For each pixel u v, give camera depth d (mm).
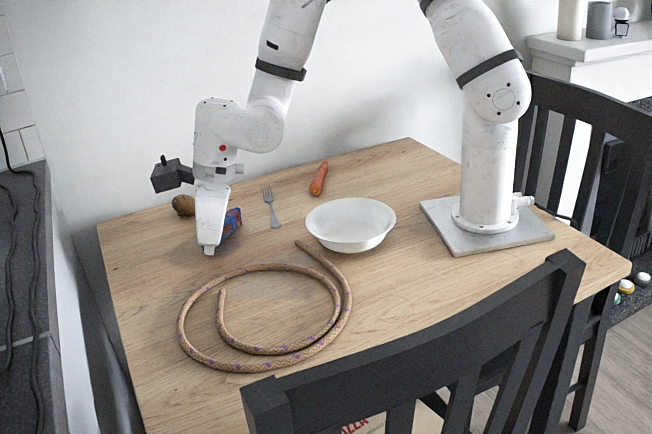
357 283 887
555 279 596
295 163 1339
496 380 1122
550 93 1229
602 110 1105
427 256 936
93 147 1103
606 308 1179
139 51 1060
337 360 499
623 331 1747
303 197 1163
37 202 866
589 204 1742
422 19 1316
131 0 1008
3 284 663
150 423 662
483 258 917
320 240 951
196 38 1101
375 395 518
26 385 502
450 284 863
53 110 1032
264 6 1133
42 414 461
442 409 1003
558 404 1054
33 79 988
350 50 1269
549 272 584
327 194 1166
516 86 765
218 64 1147
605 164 1670
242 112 870
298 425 499
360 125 1373
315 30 833
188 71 1125
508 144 891
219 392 703
